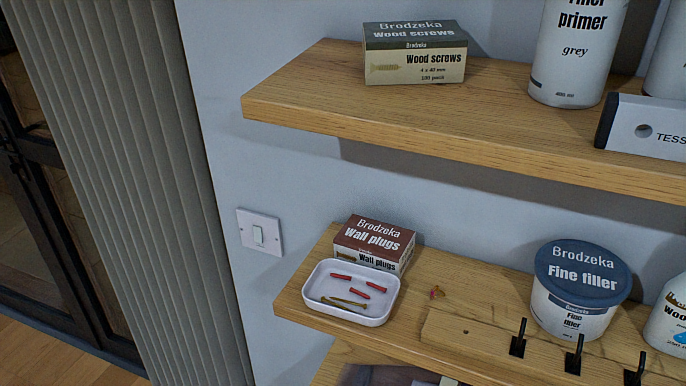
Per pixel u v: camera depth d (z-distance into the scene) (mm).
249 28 690
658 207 587
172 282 1205
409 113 467
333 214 815
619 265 611
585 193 615
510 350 585
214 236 1054
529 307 662
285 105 490
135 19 798
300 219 854
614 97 386
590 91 453
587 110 461
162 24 795
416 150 454
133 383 2036
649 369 582
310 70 557
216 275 1172
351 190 771
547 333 627
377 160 720
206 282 1139
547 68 456
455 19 568
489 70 543
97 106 976
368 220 747
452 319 627
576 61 438
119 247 1206
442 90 505
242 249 968
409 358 621
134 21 798
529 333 628
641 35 501
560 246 640
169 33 814
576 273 601
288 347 1089
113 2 796
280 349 1107
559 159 403
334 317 658
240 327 1250
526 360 576
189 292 1212
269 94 509
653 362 590
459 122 450
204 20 714
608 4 409
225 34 712
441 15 572
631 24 500
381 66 506
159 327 1358
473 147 429
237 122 794
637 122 384
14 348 2194
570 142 416
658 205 586
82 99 981
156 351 1425
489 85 512
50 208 1704
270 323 1067
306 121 489
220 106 790
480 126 443
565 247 639
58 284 1995
